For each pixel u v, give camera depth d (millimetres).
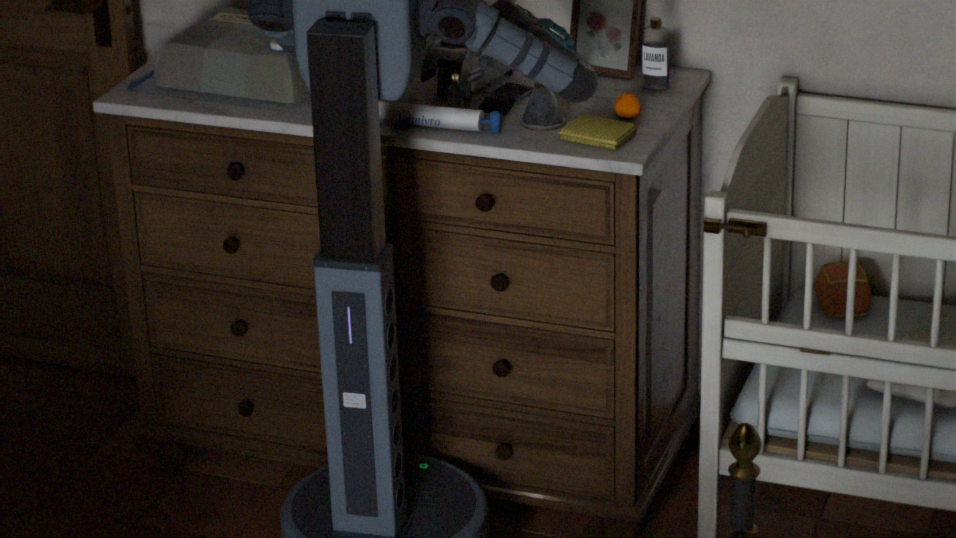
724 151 4765
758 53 4634
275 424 4867
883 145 4586
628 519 4614
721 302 4152
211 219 4682
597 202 4324
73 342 5489
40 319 5498
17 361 5585
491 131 4390
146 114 4594
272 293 4710
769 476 4291
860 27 4524
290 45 4228
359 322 4139
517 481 4695
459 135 4388
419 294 4573
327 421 4262
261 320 4753
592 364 4495
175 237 4738
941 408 4234
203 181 4646
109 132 4677
